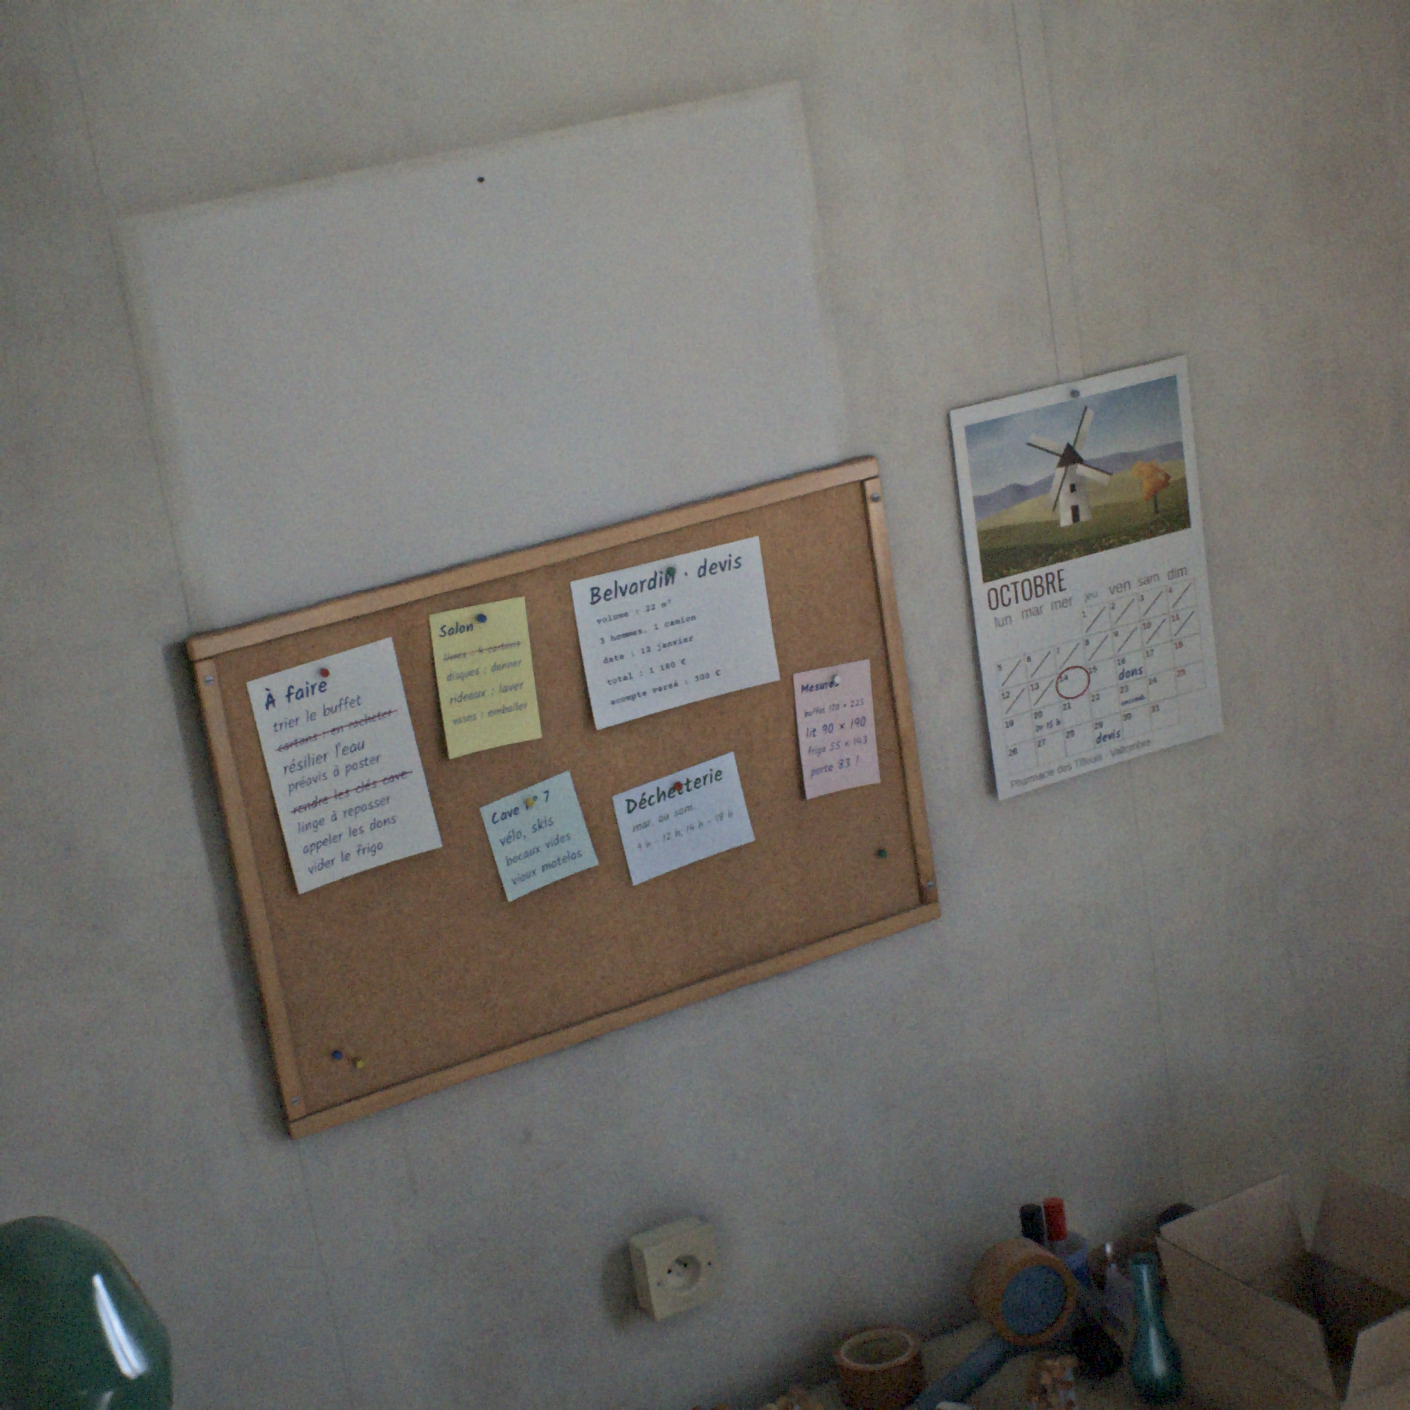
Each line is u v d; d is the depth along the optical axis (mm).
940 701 3169
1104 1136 3370
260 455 2780
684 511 2968
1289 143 3250
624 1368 3134
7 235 2638
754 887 3087
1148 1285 3049
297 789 2835
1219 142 3208
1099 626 3238
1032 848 3256
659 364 2950
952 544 3142
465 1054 2968
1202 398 3256
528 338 2882
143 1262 2866
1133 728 3281
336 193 2769
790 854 3100
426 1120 2978
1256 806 3388
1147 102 3157
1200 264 3224
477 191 2830
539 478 2913
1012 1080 3298
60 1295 1485
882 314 3056
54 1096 2796
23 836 2740
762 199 2971
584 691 2958
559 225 2876
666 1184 3118
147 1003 2822
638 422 2951
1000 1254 3099
